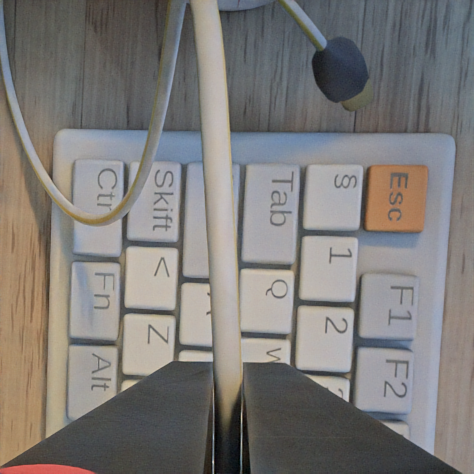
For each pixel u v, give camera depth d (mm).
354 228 317
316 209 318
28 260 357
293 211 319
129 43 344
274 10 334
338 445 81
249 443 82
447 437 337
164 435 85
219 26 117
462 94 326
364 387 321
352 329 321
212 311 111
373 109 331
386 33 329
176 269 329
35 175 354
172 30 186
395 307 317
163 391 103
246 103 338
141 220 328
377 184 314
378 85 330
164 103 221
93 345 337
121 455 79
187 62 341
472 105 326
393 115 330
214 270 110
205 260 326
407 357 317
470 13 324
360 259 323
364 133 322
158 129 234
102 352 335
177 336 336
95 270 333
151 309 332
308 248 320
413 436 325
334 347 321
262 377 110
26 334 360
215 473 120
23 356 361
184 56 341
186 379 109
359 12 330
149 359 332
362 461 76
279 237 321
